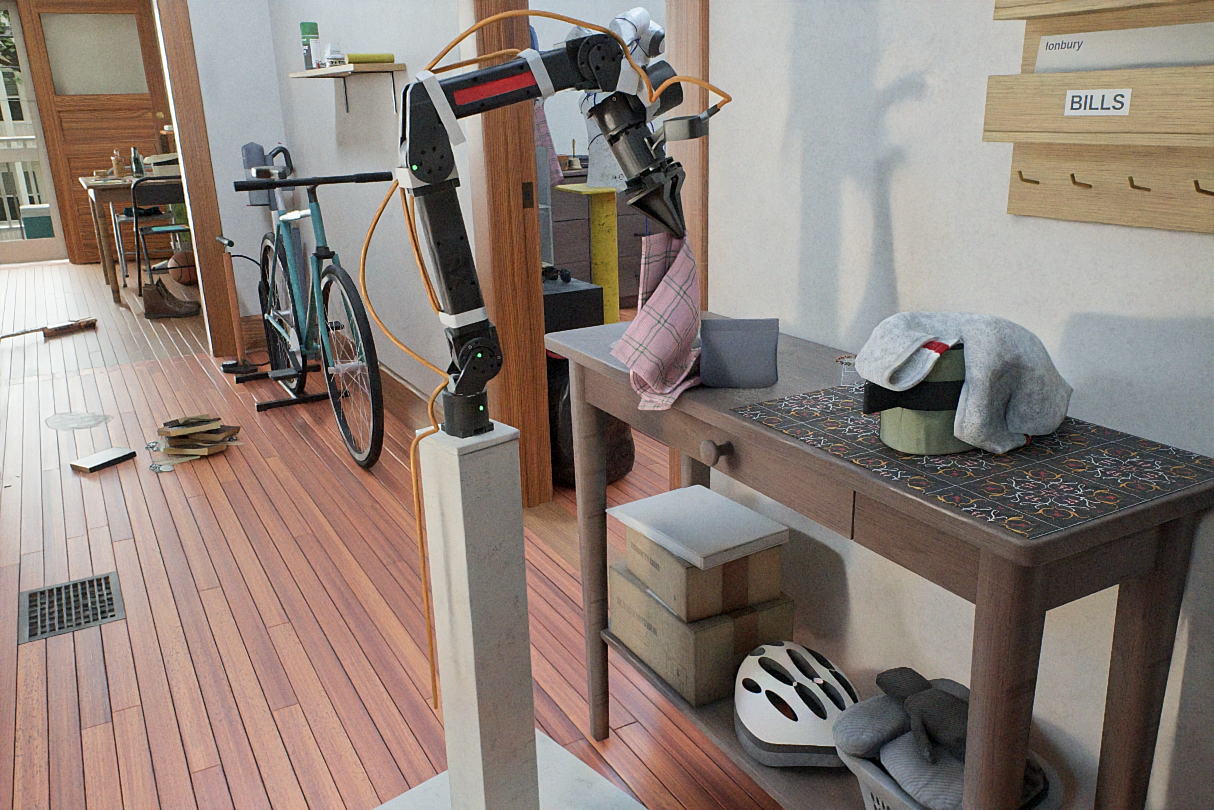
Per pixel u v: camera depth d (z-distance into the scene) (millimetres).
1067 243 1193
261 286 4362
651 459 3387
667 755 1870
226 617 2427
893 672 1339
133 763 1902
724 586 1593
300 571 2652
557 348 1660
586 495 1748
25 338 5475
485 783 1459
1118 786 1150
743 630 1608
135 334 5494
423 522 2934
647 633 1704
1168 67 991
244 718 2027
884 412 1114
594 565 1798
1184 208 1054
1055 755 1344
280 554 2762
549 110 5692
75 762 1912
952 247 1346
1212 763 1149
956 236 1337
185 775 1862
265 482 3285
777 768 1457
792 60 1561
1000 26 1224
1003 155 1251
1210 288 1056
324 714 2030
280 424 3875
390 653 2244
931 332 1133
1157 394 1127
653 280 1323
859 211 1488
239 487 3249
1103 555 1001
